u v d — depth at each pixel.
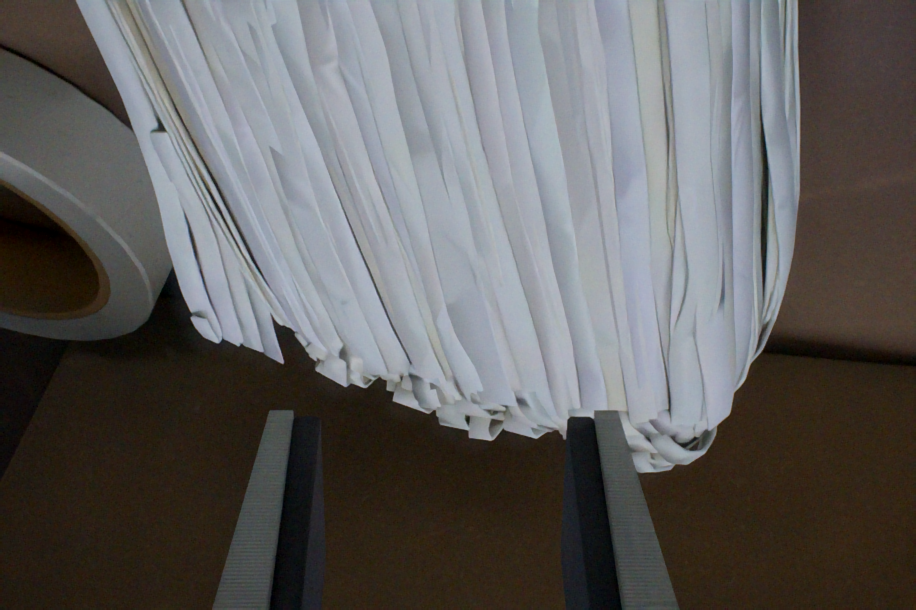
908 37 0.294
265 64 0.248
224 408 0.450
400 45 0.234
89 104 0.394
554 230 0.254
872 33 0.296
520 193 0.249
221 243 0.303
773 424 0.391
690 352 0.266
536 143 0.239
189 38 0.250
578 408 0.291
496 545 0.399
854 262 0.359
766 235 0.296
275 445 0.120
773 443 0.389
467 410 0.306
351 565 0.410
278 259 0.289
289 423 0.123
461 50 0.230
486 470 0.411
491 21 0.223
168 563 0.429
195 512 0.435
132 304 0.428
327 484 0.425
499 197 0.252
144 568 0.430
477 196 0.254
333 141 0.256
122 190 0.399
